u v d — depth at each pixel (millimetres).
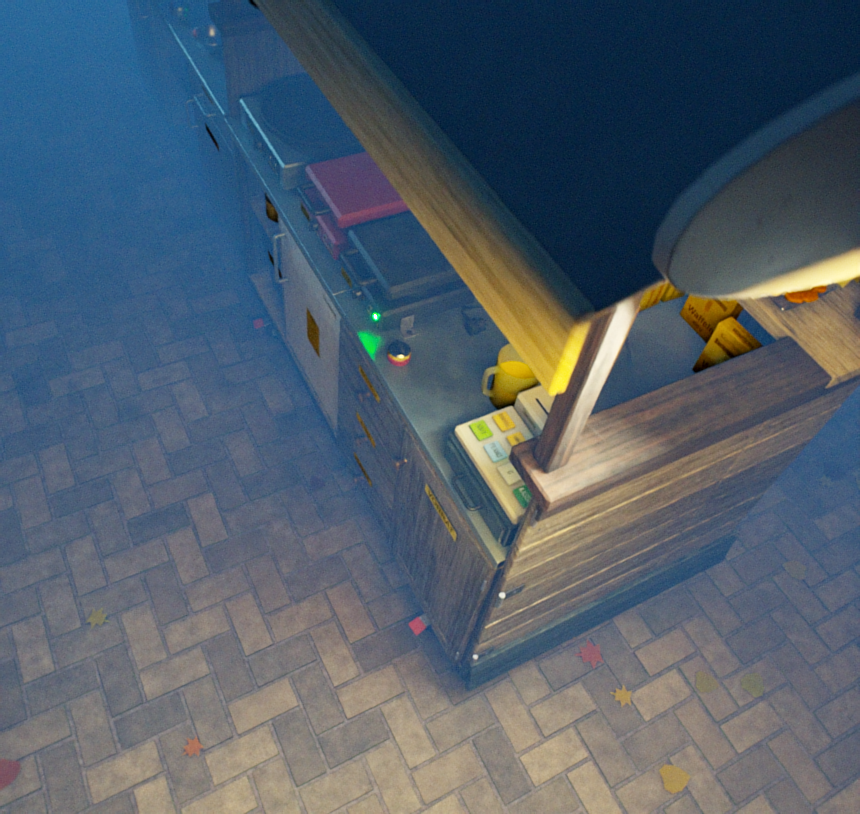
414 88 804
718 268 618
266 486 2842
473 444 1789
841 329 1770
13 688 2347
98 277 3397
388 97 802
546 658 2552
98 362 3118
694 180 691
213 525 2730
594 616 2417
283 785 2254
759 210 579
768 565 2829
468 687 2307
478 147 748
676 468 1754
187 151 3788
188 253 3536
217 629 2512
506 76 795
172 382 3089
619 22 815
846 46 752
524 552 1695
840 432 3239
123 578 2585
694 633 2648
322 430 3014
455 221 758
